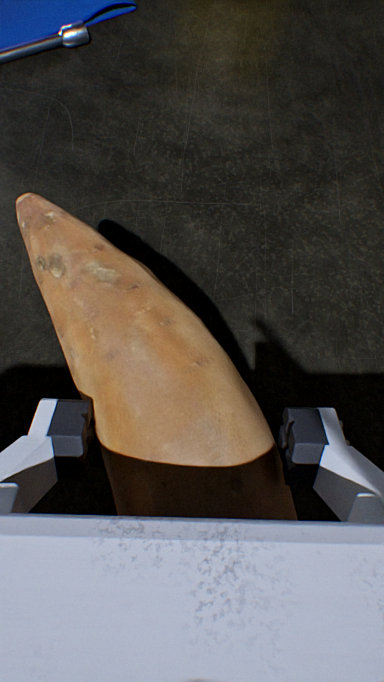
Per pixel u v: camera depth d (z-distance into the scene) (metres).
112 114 0.358
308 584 0.098
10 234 0.306
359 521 0.122
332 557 0.103
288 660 0.087
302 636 0.090
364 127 0.375
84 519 0.108
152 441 0.143
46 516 0.109
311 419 0.149
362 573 0.100
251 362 0.283
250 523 0.109
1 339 0.276
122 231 0.314
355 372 0.286
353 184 0.349
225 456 0.142
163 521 0.109
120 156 0.341
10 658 0.085
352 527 0.110
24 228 0.168
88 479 0.247
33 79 0.366
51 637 0.088
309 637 0.090
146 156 0.343
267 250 0.318
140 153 0.344
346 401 0.278
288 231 0.326
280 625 0.092
